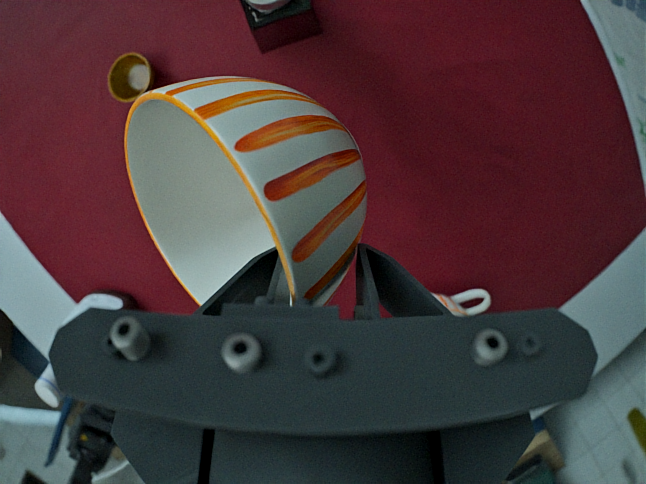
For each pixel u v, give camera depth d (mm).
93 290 506
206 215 185
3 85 334
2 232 449
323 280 107
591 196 460
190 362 53
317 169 101
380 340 57
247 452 59
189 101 87
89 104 376
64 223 451
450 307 444
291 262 92
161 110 126
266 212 86
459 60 376
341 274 120
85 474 384
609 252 511
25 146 388
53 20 306
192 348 55
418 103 402
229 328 58
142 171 151
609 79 370
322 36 363
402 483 54
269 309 66
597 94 384
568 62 366
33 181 415
